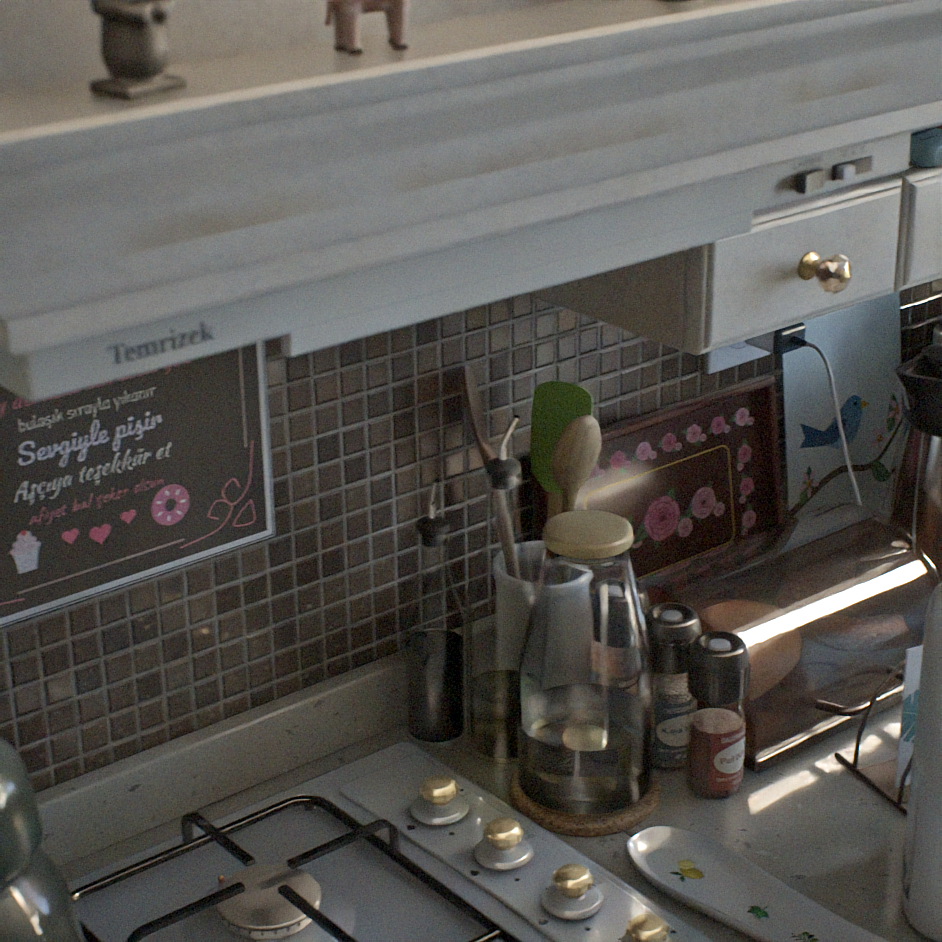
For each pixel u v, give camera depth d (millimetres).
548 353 1687
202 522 1500
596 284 1581
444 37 931
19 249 817
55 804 1474
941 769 1346
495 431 1675
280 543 1562
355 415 1571
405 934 1411
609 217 1065
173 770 1537
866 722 1593
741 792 1582
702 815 1553
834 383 1924
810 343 1761
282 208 895
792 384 1886
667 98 1029
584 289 1594
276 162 877
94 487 1428
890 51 1131
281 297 942
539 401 1659
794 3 1026
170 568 1494
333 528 1592
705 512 1851
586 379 1726
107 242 843
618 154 1019
